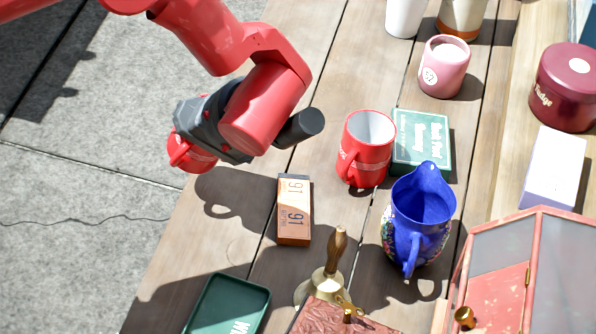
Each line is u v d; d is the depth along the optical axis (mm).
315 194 1671
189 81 2934
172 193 2640
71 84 2867
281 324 1490
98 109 2812
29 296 2368
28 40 2970
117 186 2632
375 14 2015
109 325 2344
